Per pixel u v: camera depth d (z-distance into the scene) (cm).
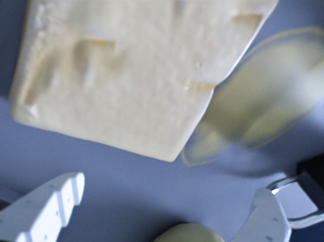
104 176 18.8
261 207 9.1
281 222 8.5
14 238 6.9
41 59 11.2
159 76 13.0
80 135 13.8
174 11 11.4
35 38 10.6
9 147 15.5
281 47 16.5
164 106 14.1
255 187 24.7
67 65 11.6
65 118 13.0
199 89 14.3
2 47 12.4
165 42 12.1
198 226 22.8
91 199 19.8
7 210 7.9
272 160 23.0
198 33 12.2
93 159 17.7
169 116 14.6
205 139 19.3
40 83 11.7
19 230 7.2
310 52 17.3
